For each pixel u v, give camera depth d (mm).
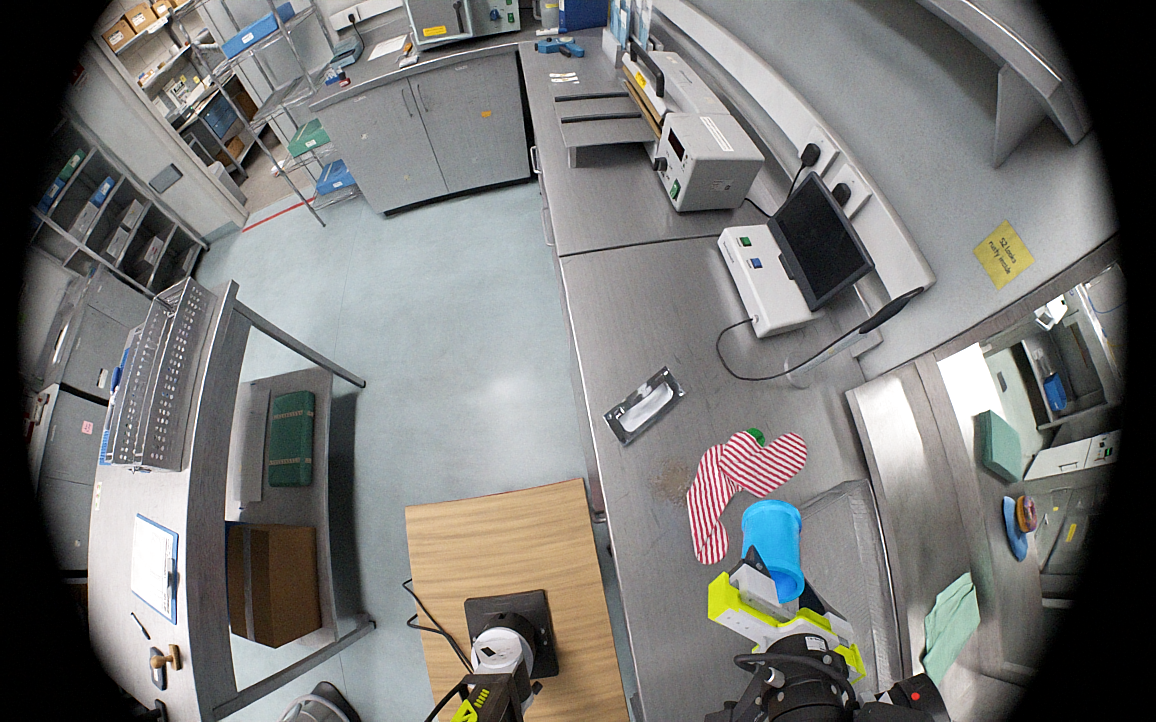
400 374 1513
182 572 342
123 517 348
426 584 434
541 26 1270
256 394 1155
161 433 402
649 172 772
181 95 1458
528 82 986
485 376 1513
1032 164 148
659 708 335
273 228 2007
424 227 1904
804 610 170
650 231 689
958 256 304
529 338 1592
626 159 793
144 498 388
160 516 381
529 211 1935
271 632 580
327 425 1134
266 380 1196
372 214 1980
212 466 535
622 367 564
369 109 1249
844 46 402
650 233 687
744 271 585
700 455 501
